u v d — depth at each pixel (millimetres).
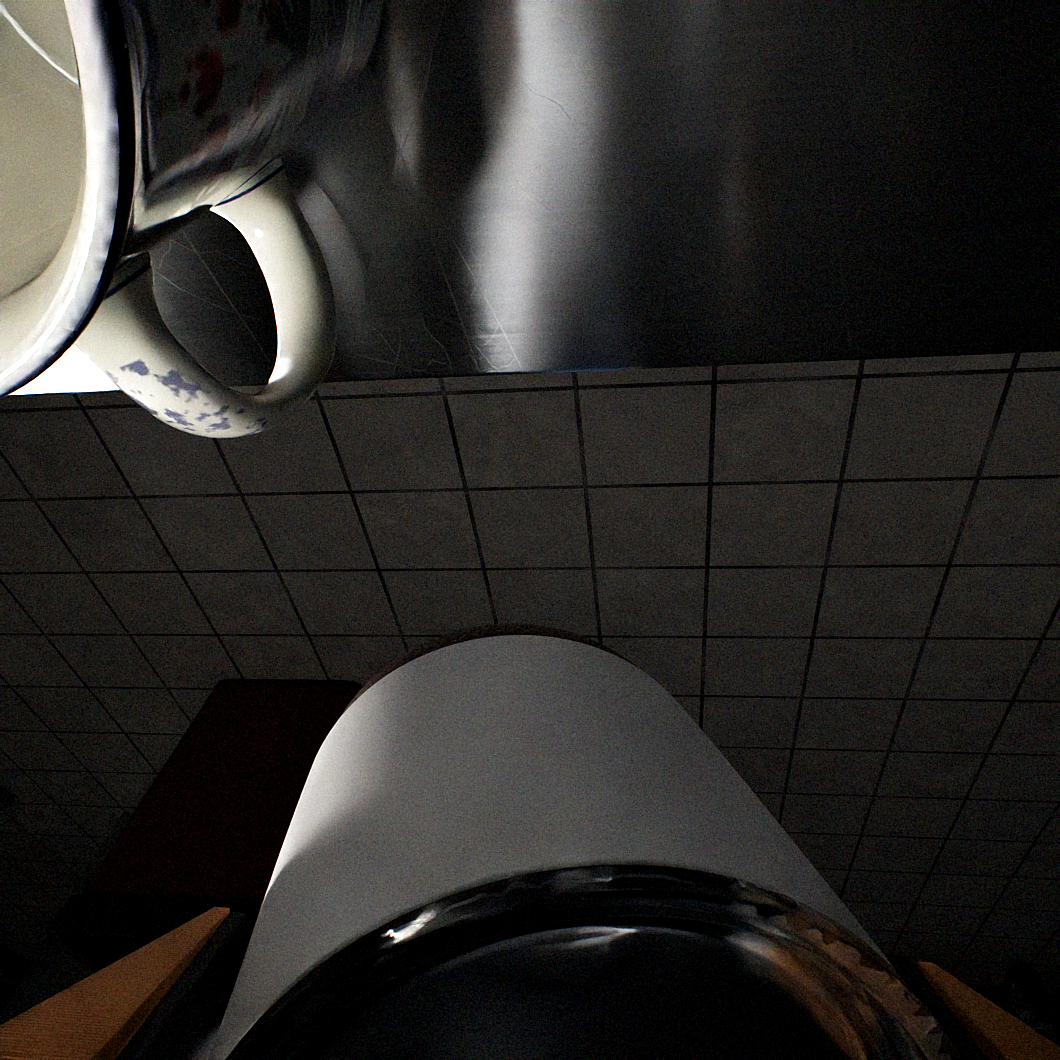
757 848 76
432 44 155
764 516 1359
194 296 198
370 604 1620
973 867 2108
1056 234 168
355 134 168
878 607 1481
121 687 1920
